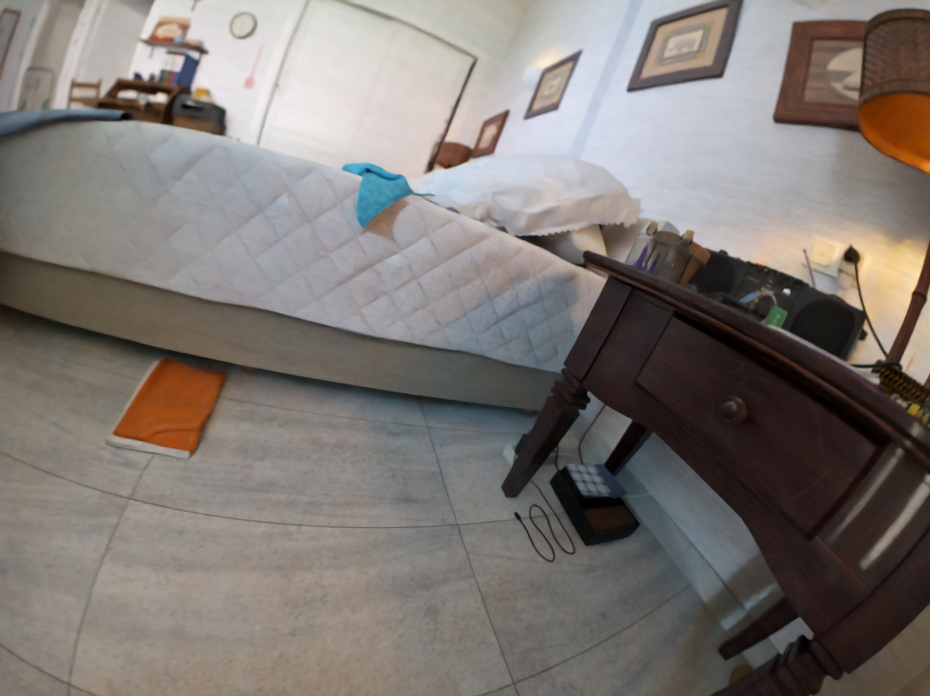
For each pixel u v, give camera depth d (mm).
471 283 679
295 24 1950
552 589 489
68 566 173
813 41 349
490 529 582
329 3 1976
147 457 384
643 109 991
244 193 455
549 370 891
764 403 258
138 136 330
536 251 699
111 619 167
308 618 315
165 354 605
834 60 315
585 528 627
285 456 545
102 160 312
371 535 477
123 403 433
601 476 758
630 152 1045
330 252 557
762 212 590
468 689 295
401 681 283
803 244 493
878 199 313
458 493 643
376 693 259
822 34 311
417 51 2451
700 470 320
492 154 2369
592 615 452
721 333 331
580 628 423
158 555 276
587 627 427
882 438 142
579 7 1489
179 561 288
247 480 460
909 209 246
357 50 2313
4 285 286
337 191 508
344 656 289
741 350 296
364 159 2851
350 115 2623
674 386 366
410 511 555
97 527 243
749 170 619
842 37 260
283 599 323
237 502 416
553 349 849
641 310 454
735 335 284
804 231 490
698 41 719
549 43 1805
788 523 205
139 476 349
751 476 252
